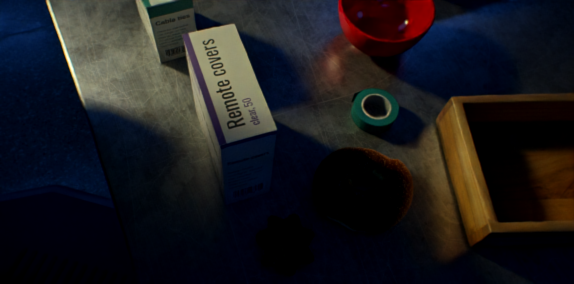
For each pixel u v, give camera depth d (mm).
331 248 480
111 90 548
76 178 1425
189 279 454
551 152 543
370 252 481
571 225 457
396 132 553
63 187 1139
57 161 1446
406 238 491
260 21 618
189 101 550
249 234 480
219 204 492
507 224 452
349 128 550
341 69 591
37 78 1579
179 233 475
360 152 507
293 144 534
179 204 489
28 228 1084
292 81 576
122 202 486
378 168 504
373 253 481
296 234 473
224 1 629
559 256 497
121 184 495
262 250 473
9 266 1044
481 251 492
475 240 475
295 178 514
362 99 549
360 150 508
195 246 470
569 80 609
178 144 522
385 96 553
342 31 621
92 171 1439
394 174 500
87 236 1084
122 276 1047
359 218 469
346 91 575
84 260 1059
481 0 667
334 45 609
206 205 491
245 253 470
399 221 489
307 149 532
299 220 480
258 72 578
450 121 521
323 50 603
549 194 517
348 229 491
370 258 478
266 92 565
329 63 594
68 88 1571
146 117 535
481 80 599
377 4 622
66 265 1052
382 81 587
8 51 1620
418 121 562
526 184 521
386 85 584
